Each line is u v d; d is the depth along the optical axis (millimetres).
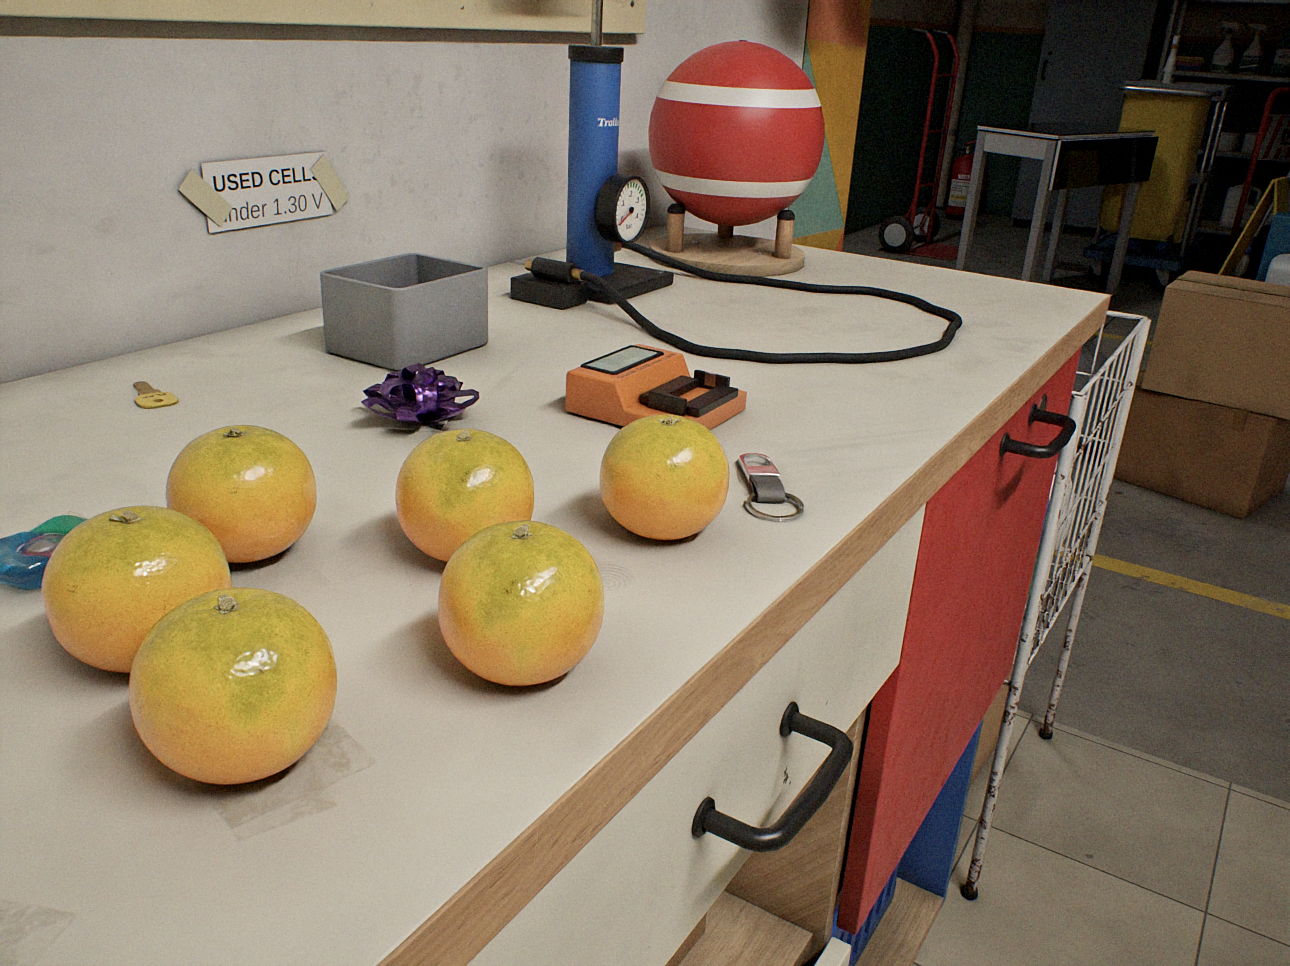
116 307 755
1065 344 952
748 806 571
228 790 352
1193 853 1655
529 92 1073
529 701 406
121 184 736
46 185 693
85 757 364
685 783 486
